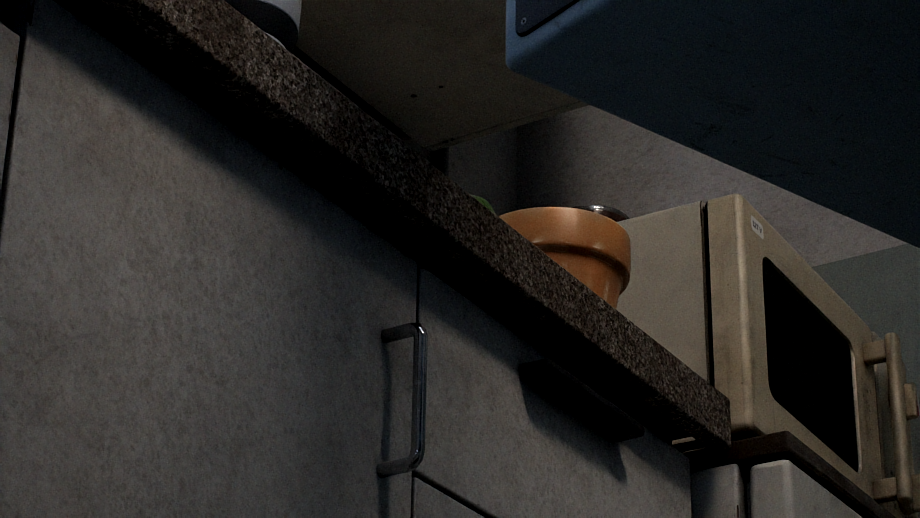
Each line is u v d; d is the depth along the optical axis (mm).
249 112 1451
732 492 1926
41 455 1187
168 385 1299
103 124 1303
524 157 2948
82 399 1228
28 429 1183
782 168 1161
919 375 2499
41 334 1210
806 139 1133
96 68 1310
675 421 1858
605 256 1897
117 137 1312
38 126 1250
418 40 2460
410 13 2411
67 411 1214
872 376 2302
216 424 1331
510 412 1656
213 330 1351
